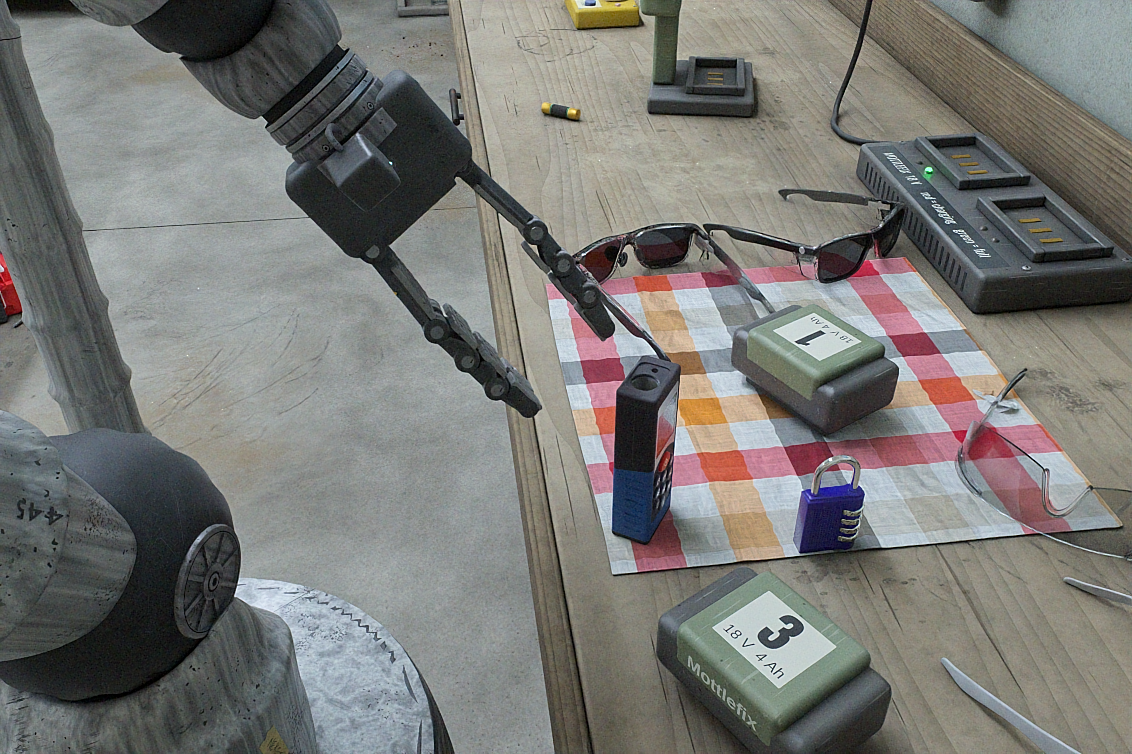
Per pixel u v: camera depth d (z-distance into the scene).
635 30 1.603
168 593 0.466
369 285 2.691
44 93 3.789
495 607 1.806
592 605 0.666
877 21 1.531
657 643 0.603
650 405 0.635
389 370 2.383
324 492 2.049
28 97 0.556
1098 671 0.624
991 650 0.636
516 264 1.022
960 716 0.598
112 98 3.752
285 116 0.531
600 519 0.730
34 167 0.569
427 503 2.021
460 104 3.701
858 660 0.556
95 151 3.378
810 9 1.678
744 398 0.839
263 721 0.531
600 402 0.836
